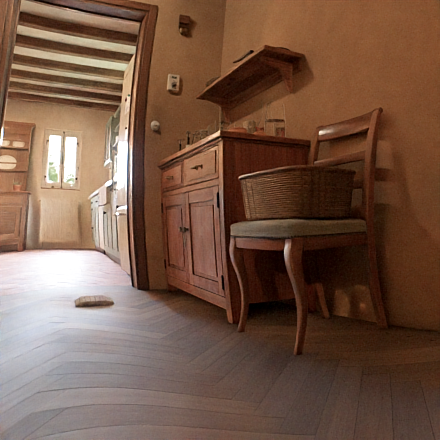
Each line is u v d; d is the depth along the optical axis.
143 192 2.550
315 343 1.397
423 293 1.538
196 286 2.016
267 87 2.500
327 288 1.962
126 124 2.954
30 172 5.409
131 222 2.479
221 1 3.201
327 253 1.981
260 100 2.586
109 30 3.779
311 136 2.148
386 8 1.818
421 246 1.571
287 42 2.411
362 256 1.803
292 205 1.419
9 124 5.158
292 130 2.283
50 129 5.792
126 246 2.786
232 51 2.998
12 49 2.151
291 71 2.300
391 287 1.662
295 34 2.354
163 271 2.535
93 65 4.602
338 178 1.530
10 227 4.816
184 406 0.772
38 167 5.504
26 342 1.198
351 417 0.758
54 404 0.791
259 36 2.691
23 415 0.775
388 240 1.699
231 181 1.810
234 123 2.842
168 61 2.821
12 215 4.853
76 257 4.182
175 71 2.852
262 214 1.515
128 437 0.650
